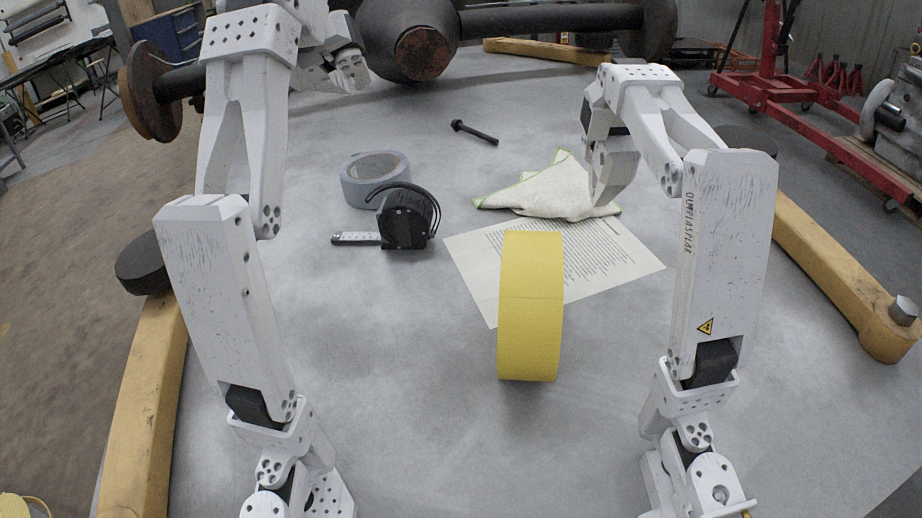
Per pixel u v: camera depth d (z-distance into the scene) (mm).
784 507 272
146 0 3666
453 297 490
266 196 219
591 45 1064
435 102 965
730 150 211
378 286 511
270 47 203
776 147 551
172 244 198
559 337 316
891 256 1391
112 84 5611
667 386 261
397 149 788
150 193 2219
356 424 374
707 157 202
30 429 1020
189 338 461
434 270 526
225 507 309
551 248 337
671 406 260
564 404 377
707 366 239
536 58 1218
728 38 3512
